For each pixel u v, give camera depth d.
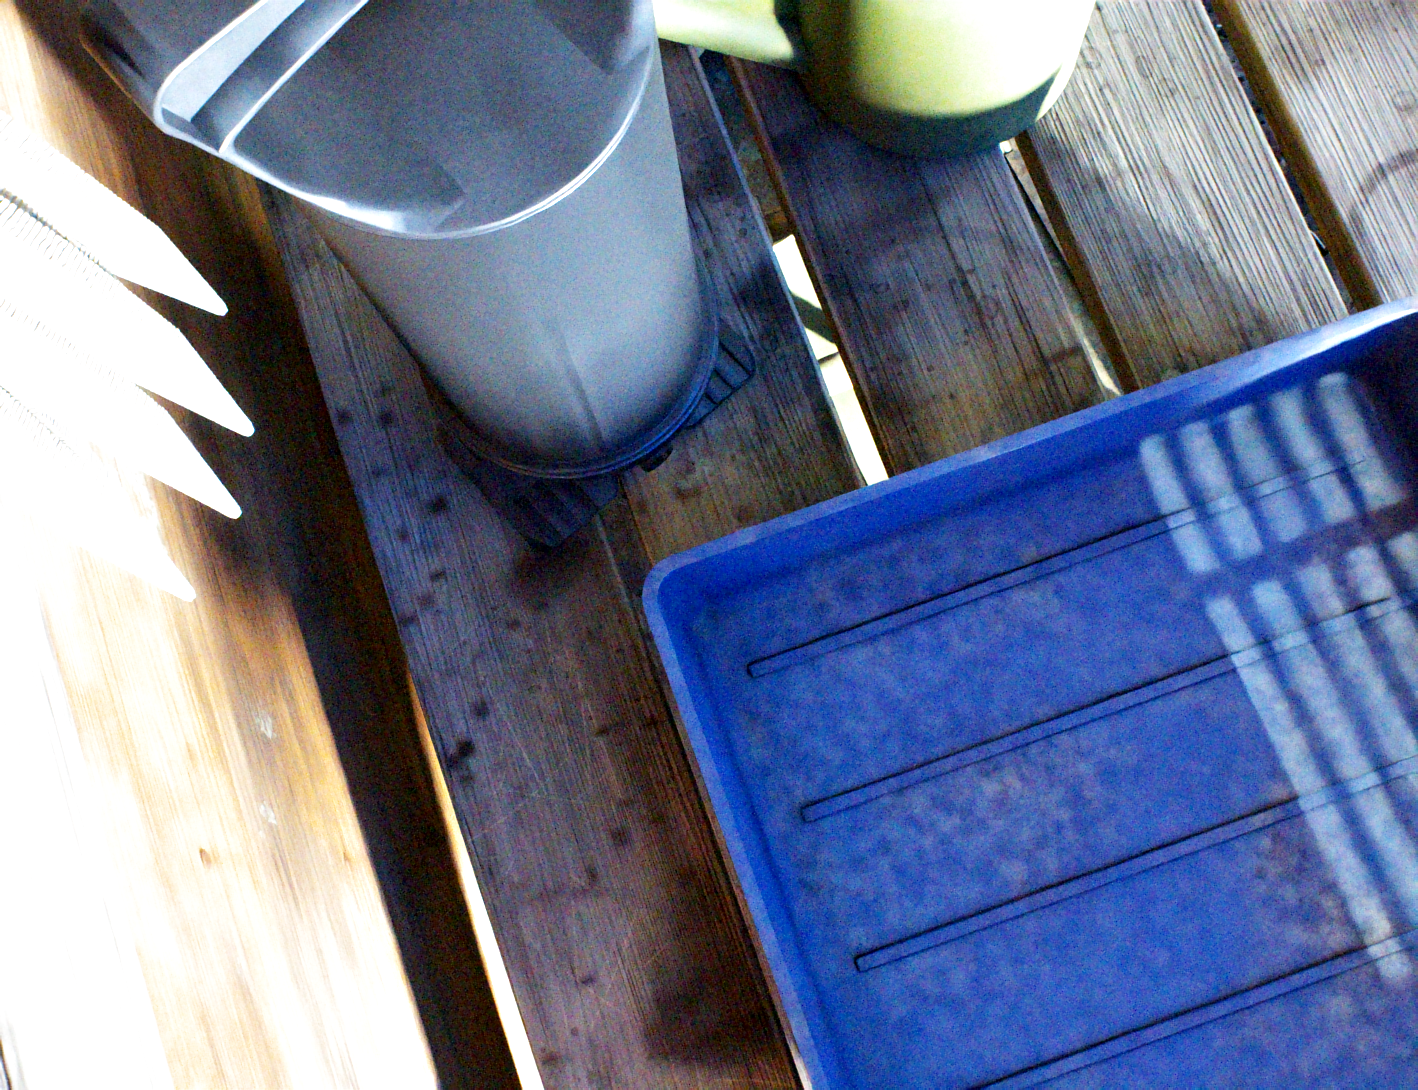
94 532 0.260
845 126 0.675
